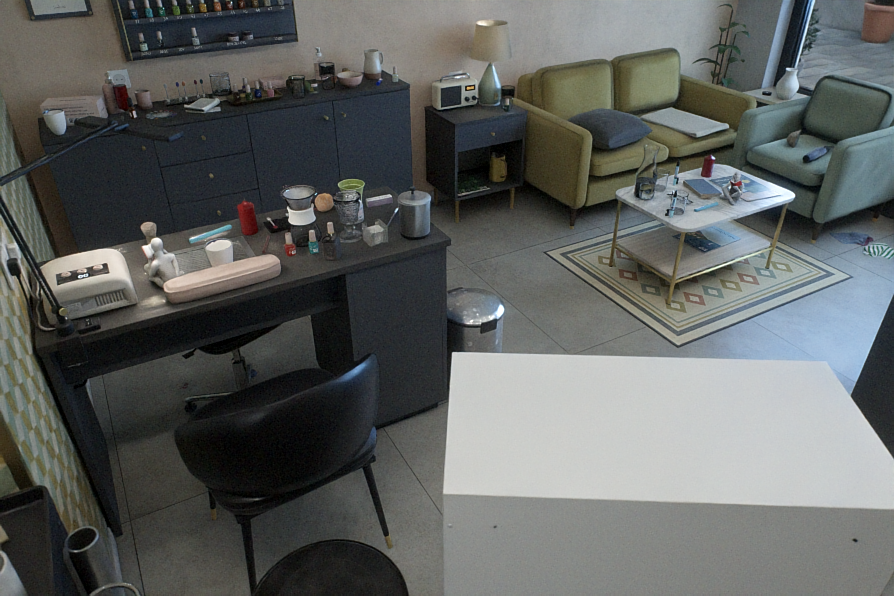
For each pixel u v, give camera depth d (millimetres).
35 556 1142
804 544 1133
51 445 1591
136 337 1932
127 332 1912
